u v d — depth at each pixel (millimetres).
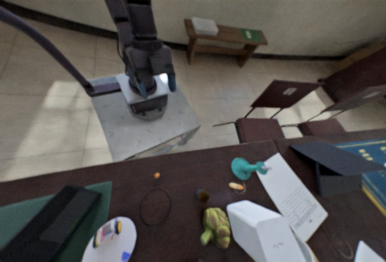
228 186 486
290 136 1718
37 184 364
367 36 2475
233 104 1702
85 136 1092
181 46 1811
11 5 1329
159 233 380
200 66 1843
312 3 1705
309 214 525
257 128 996
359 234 548
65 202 335
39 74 1214
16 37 1304
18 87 1134
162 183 432
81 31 1508
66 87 1223
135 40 228
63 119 1107
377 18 2185
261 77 2112
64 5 1325
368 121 2230
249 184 512
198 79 1725
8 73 1161
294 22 1858
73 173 387
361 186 628
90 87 453
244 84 1933
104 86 495
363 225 568
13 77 1157
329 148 657
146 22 210
